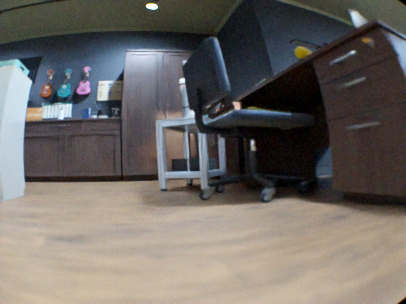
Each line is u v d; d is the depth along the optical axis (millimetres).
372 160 626
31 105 2670
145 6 2485
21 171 1146
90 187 1783
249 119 932
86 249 397
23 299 162
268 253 371
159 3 2440
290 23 2241
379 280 186
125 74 2541
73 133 2370
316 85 1185
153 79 2621
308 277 251
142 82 2588
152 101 2597
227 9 2655
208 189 1064
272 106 1640
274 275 276
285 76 1067
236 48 2759
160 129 1518
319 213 632
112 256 371
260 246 413
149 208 888
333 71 746
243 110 923
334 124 791
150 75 2617
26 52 2661
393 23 2223
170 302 214
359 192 676
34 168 2233
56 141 2323
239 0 2367
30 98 2670
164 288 254
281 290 227
